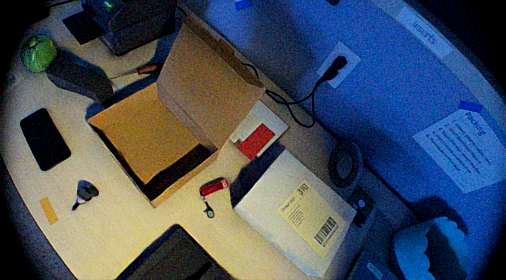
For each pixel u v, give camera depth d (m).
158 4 0.574
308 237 0.470
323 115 0.706
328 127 0.722
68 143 0.471
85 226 0.415
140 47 0.640
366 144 0.664
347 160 0.678
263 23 0.641
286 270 0.492
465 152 0.477
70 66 0.482
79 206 0.427
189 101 0.503
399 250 0.554
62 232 0.396
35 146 0.436
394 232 0.616
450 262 0.548
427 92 0.466
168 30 0.676
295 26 0.583
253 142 0.596
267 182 0.499
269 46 0.679
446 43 0.186
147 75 0.606
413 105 0.504
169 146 0.536
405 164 0.613
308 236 0.471
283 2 0.561
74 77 0.474
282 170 0.523
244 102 0.441
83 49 0.582
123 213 0.448
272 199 0.485
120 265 0.406
